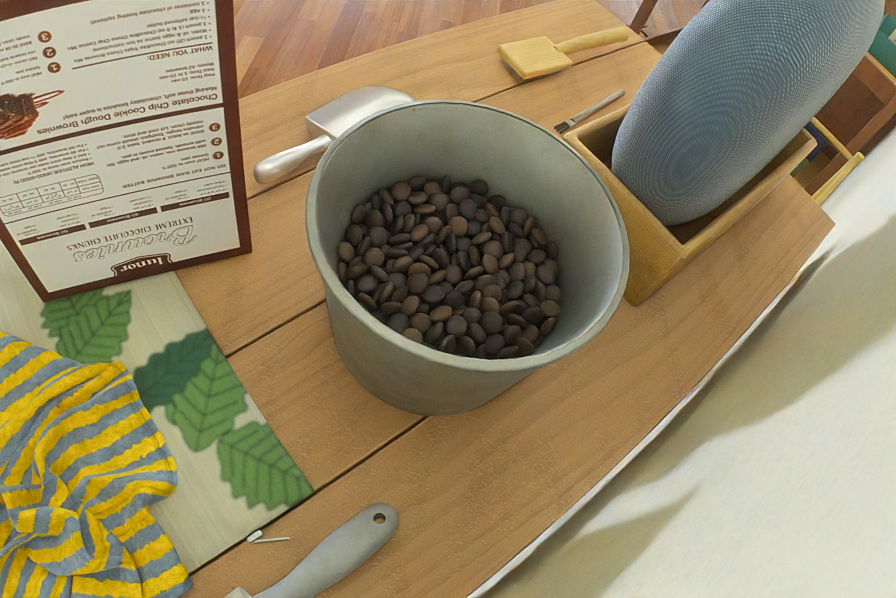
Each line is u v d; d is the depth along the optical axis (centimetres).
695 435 43.9
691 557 22.9
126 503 37.0
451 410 44.5
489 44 72.1
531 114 66.7
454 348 39.1
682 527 27.3
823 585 13.2
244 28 184.5
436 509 43.0
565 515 55.1
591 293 38.7
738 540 20.7
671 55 40.4
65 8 24.2
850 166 128.8
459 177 46.1
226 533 38.5
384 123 39.4
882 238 46.5
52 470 36.8
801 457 22.8
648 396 51.4
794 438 25.6
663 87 40.8
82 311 44.3
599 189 39.8
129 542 36.4
